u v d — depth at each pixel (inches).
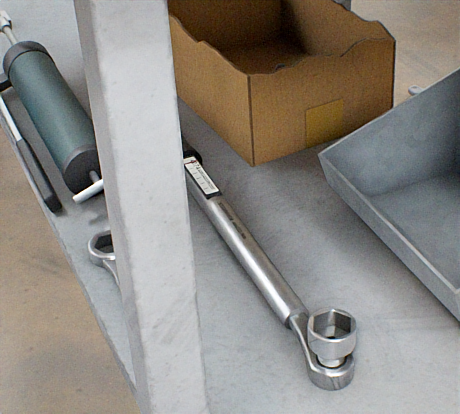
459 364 32.69
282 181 42.13
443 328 34.14
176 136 18.43
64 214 41.14
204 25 50.24
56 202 40.86
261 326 34.80
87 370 50.25
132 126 17.92
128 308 21.24
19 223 61.14
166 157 18.59
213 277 37.17
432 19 81.04
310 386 32.30
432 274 32.38
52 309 54.30
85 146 40.88
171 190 19.05
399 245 34.28
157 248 19.67
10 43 54.95
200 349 21.69
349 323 31.61
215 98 44.74
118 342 34.58
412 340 33.75
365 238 38.54
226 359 33.56
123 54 17.08
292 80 41.79
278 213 40.25
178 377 21.86
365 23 44.87
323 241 38.55
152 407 22.11
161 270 20.02
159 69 17.52
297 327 33.62
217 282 36.92
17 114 48.32
